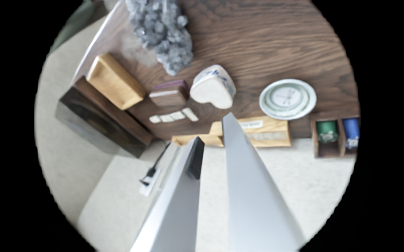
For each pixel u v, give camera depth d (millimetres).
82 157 766
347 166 246
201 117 416
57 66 688
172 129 543
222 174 414
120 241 440
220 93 256
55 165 646
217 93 258
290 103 264
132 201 546
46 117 635
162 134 614
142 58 316
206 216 357
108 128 548
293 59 208
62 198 640
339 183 238
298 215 252
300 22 166
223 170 421
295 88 236
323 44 173
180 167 63
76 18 790
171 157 592
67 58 733
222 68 249
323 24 153
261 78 256
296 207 264
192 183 59
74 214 671
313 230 216
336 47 166
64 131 706
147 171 573
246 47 222
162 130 582
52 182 615
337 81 202
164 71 325
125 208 540
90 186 776
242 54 234
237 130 54
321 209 232
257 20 186
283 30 183
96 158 827
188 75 310
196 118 415
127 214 512
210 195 391
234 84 287
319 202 243
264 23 186
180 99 320
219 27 212
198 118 419
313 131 245
